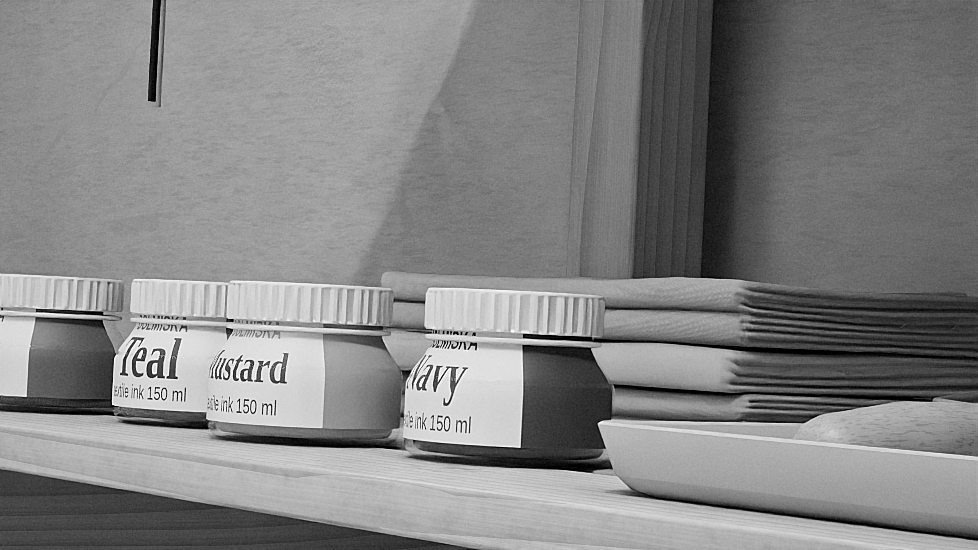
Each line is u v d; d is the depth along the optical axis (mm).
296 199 1834
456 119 1682
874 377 1084
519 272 1618
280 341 900
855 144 1384
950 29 1333
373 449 899
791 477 653
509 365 826
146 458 857
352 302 905
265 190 1869
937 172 1335
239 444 888
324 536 1280
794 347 1040
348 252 1776
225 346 919
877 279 1365
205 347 989
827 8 1407
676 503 690
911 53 1354
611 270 1415
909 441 678
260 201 1873
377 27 1762
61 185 2128
